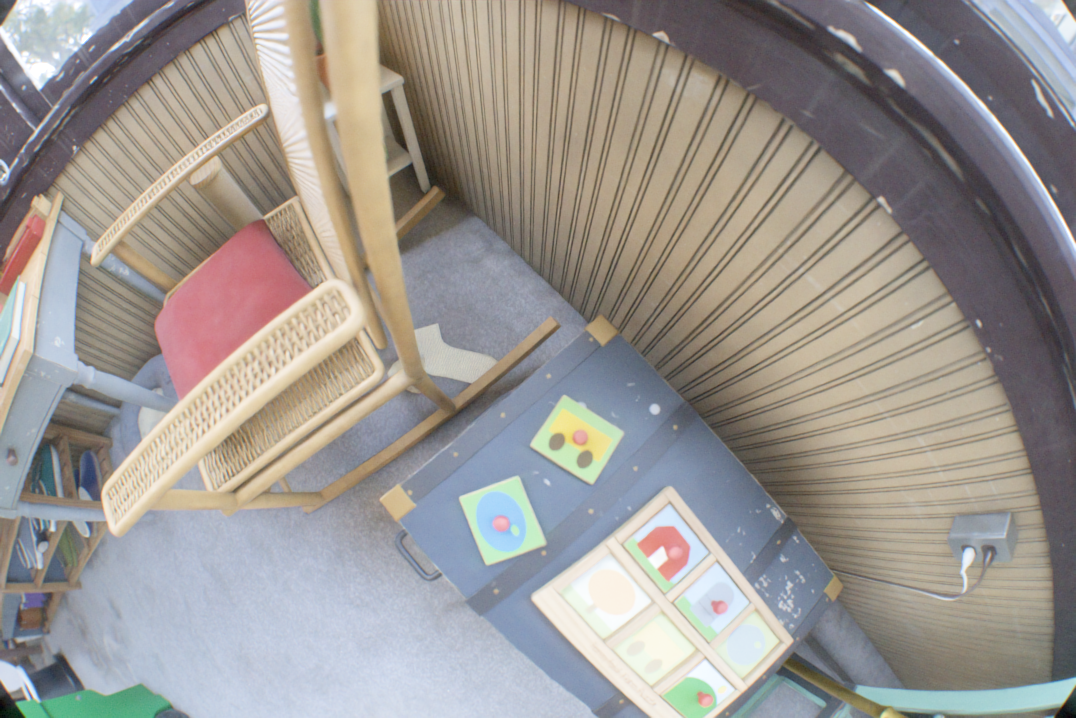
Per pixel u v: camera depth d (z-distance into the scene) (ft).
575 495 1.458
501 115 2.110
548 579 1.338
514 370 3.190
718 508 1.444
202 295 1.527
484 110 2.213
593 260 2.553
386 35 2.283
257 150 2.611
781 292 1.416
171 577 2.231
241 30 1.557
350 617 2.402
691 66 1.005
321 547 2.596
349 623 2.381
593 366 1.642
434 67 2.206
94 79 0.729
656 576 1.293
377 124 0.658
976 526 0.765
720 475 1.493
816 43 0.551
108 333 2.233
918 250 0.711
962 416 0.812
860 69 0.495
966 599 0.903
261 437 1.642
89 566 1.933
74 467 2.262
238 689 1.901
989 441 0.697
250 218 2.625
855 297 1.077
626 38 1.091
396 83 2.426
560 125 1.793
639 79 1.210
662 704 1.078
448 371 3.149
